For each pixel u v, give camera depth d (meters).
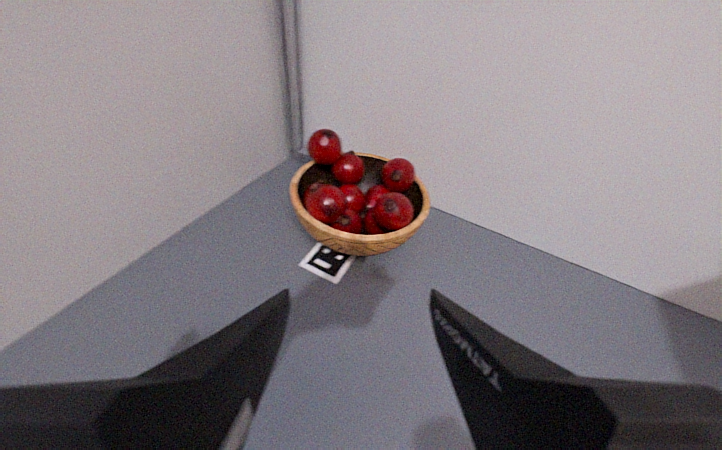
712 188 0.478
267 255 0.588
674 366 0.520
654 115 0.456
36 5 0.313
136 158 0.470
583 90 0.477
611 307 0.599
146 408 0.051
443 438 0.400
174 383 0.058
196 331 0.463
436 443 0.395
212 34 0.499
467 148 0.627
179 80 0.481
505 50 0.492
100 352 0.425
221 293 0.515
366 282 0.570
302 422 0.393
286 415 0.397
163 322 0.467
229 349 0.077
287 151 0.838
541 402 0.059
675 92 0.430
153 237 0.557
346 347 0.474
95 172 0.426
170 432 0.057
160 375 0.067
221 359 0.073
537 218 0.652
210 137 0.581
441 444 0.395
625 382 0.054
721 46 0.384
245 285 0.533
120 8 0.376
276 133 0.761
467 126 0.599
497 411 0.075
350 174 0.632
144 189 0.503
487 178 0.648
